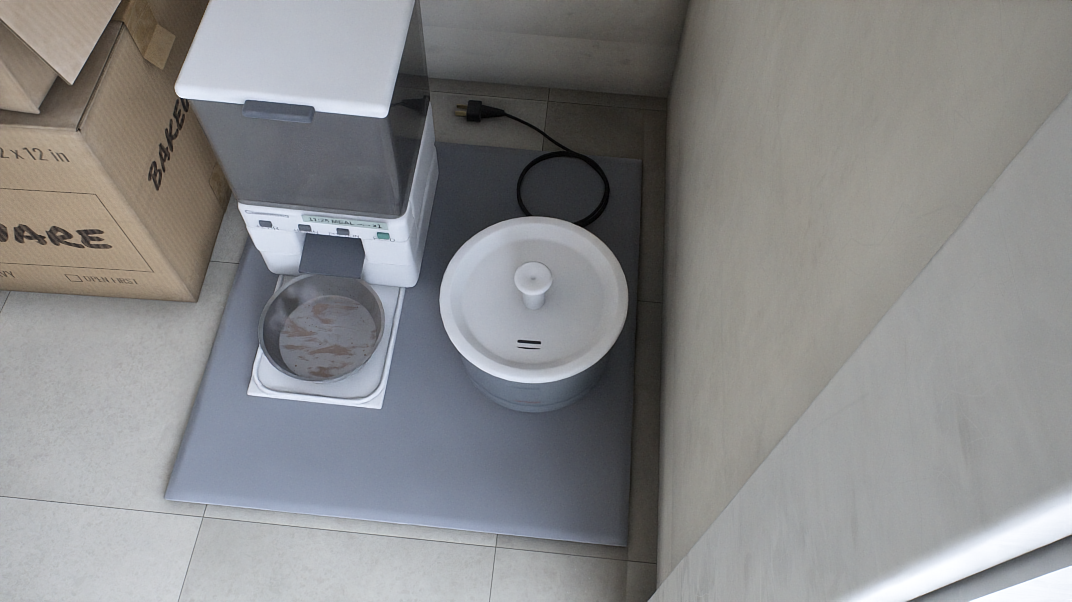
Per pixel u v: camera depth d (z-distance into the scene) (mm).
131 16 779
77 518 845
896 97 320
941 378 223
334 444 883
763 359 486
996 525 191
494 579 824
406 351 940
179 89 696
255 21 734
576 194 1050
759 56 574
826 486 306
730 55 686
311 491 853
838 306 364
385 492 854
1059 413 170
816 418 324
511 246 891
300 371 912
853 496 278
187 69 704
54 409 903
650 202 1057
